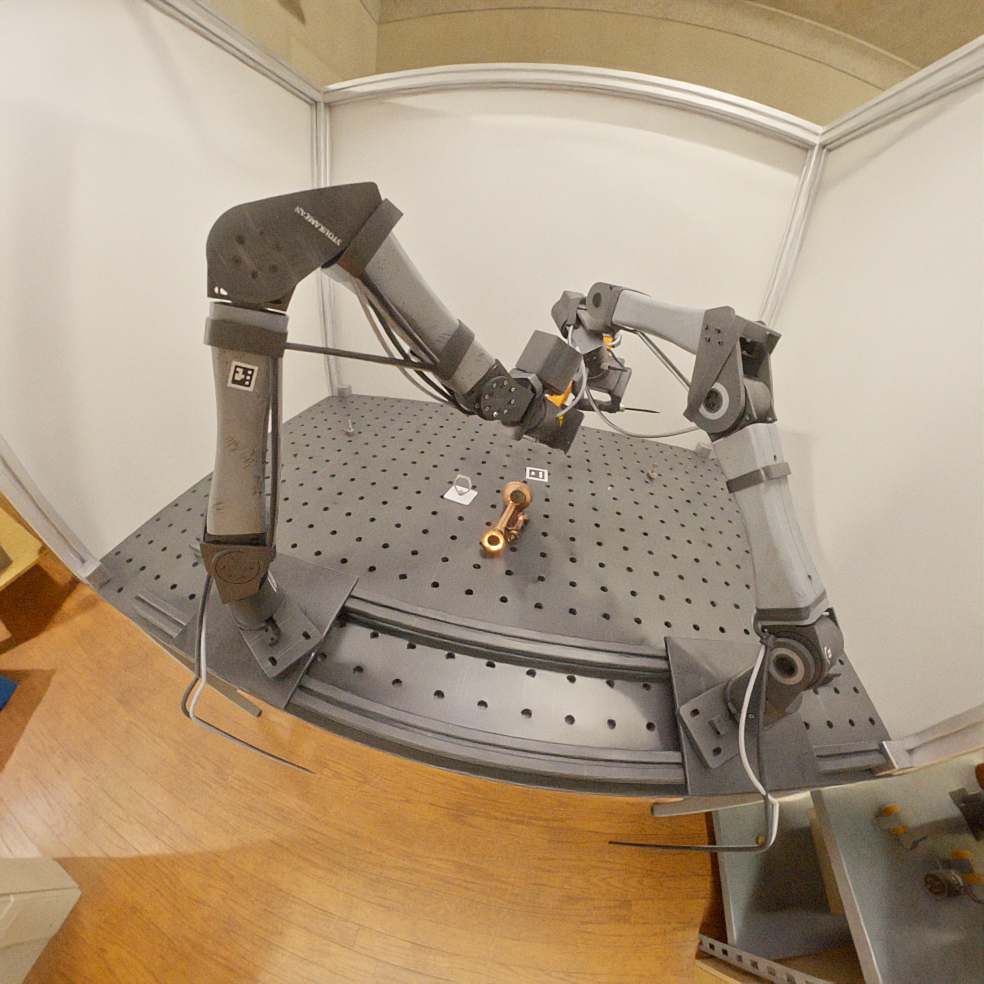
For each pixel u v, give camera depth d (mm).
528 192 617
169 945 265
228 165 396
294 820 569
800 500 527
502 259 733
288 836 533
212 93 292
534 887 507
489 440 827
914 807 256
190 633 286
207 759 628
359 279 186
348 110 520
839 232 382
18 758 401
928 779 284
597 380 548
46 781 400
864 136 268
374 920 418
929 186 196
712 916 405
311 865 491
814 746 225
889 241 283
